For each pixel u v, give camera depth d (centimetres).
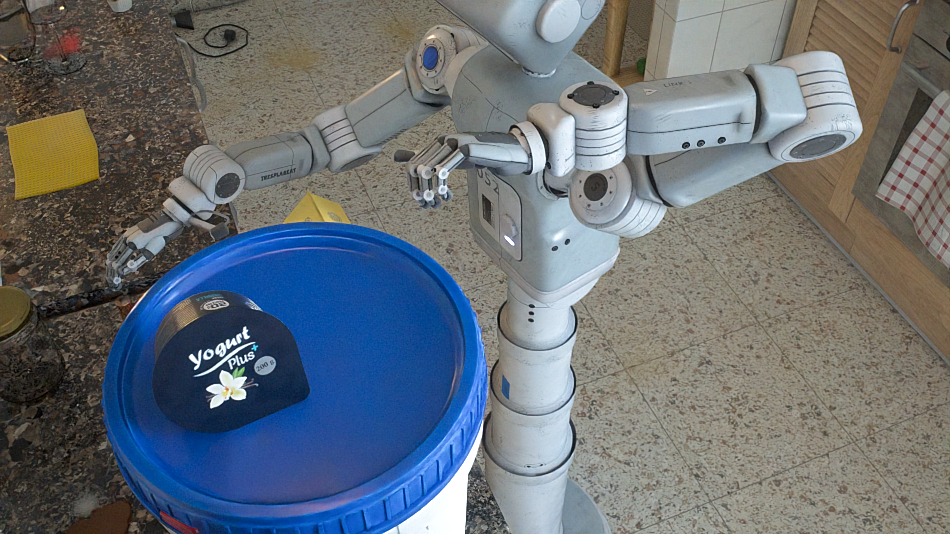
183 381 63.1
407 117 116.9
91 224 132.9
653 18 236.2
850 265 252.9
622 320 239.5
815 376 226.4
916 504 201.3
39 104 153.7
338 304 75.8
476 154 71.1
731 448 212.1
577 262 112.0
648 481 206.3
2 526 100.3
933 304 218.9
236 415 66.7
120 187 138.6
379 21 342.1
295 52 328.0
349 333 73.6
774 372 227.4
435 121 299.1
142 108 152.5
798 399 221.6
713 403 221.0
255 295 76.5
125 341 71.2
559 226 106.5
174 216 111.6
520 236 109.3
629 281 249.2
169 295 75.6
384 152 288.1
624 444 213.2
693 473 207.7
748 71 77.4
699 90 75.8
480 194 113.4
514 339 130.1
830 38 228.6
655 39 238.3
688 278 249.8
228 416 66.4
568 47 89.0
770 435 214.5
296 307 75.6
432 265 76.8
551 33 84.7
